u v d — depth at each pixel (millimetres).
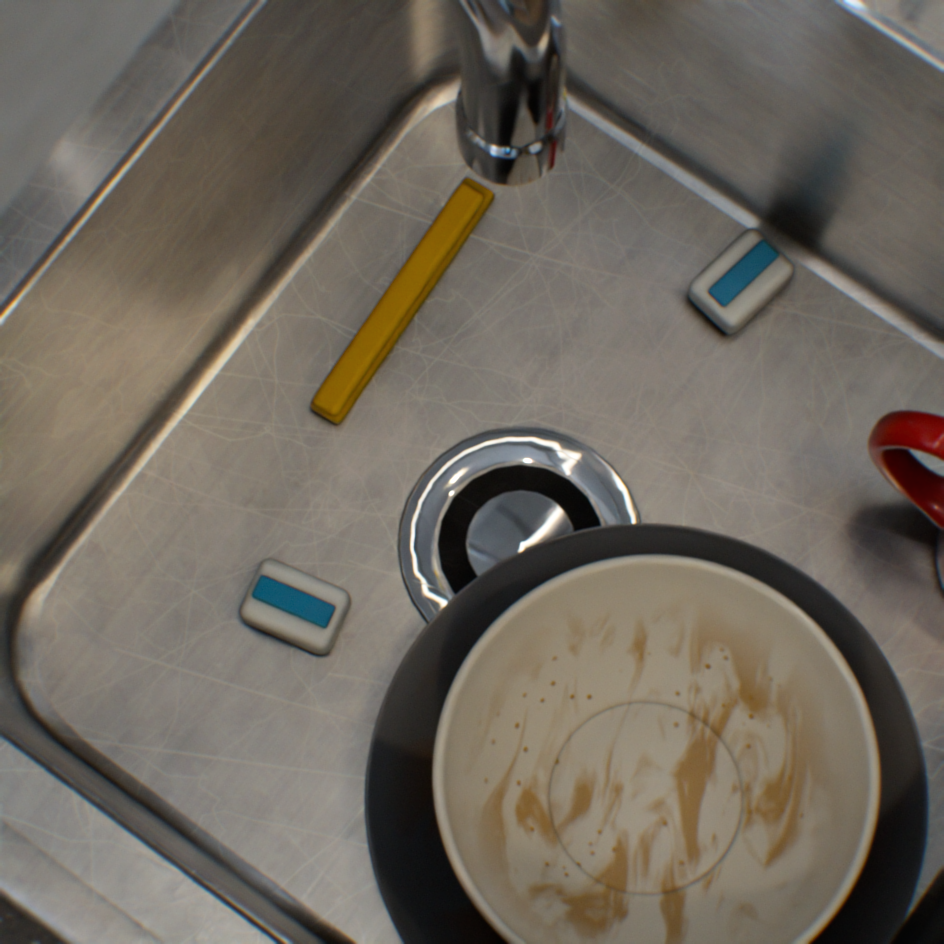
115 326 881
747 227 989
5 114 219
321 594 937
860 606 950
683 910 899
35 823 758
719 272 968
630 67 957
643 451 966
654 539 938
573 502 961
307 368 975
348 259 986
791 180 950
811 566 954
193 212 881
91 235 821
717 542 937
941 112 844
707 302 967
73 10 218
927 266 937
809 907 866
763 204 980
